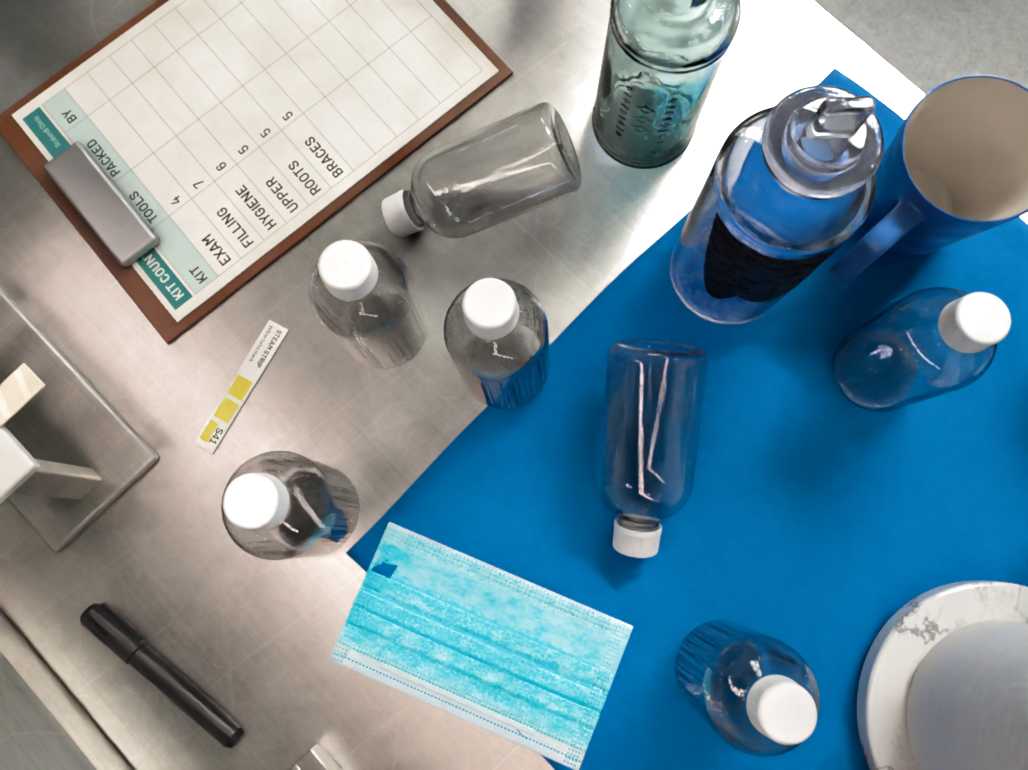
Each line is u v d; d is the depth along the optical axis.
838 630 0.524
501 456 0.547
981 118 0.503
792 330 0.562
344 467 0.549
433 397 0.557
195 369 0.563
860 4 1.609
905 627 0.505
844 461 0.544
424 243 0.578
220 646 0.528
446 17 0.607
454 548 0.536
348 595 0.533
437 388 0.558
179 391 0.560
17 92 0.605
